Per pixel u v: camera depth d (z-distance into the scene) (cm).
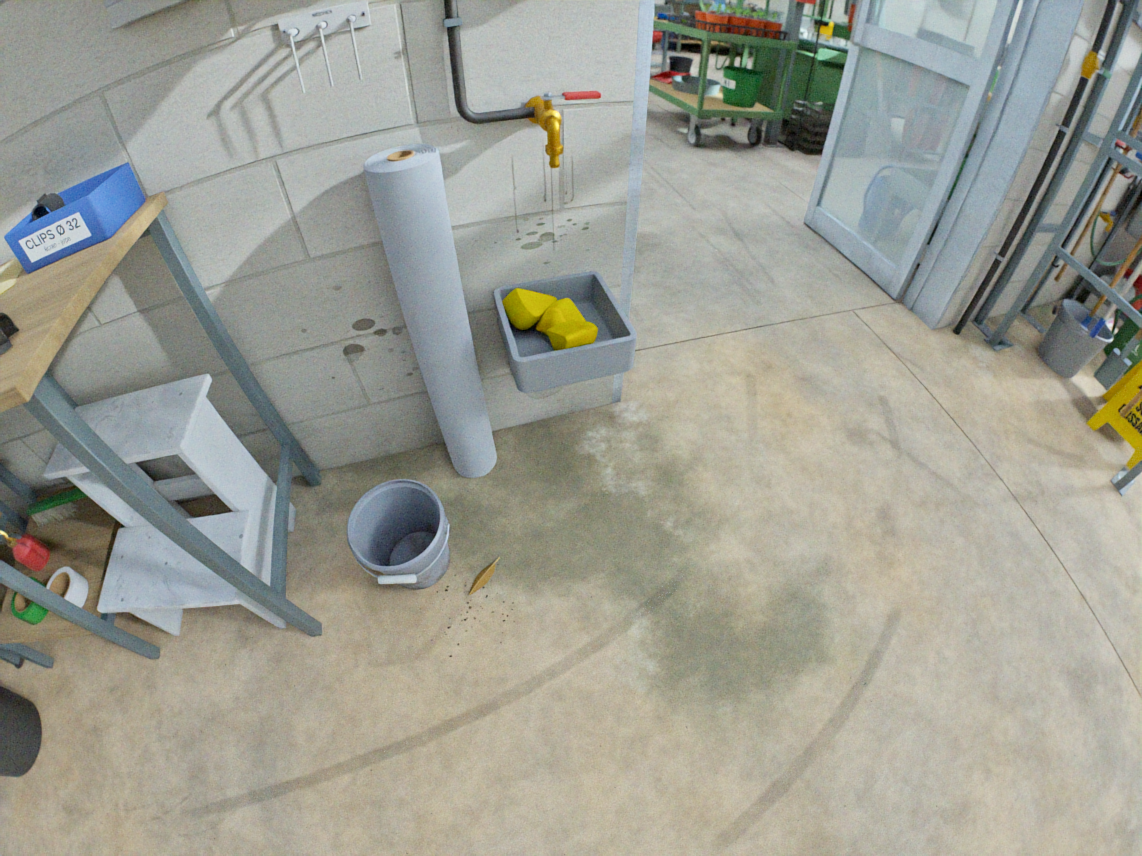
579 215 92.8
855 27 144.7
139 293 70.3
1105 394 145.5
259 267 77.8
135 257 65.4
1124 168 115.9
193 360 85.6
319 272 83.4
